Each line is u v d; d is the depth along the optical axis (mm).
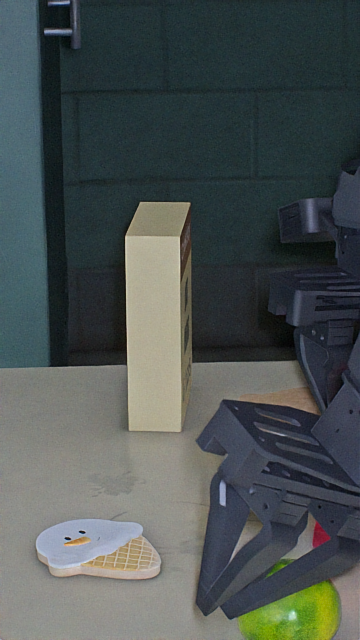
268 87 3821
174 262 1380
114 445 1397
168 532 1231
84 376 1563
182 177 3874
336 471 818
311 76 3819
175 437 1412
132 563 1160
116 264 3928
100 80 3798
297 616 1017
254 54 3798
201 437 815
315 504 875
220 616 1104
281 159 3873
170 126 3837
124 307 3960
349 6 3776
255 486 837
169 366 1407
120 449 1388
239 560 840
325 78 3822
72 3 2048
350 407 833
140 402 1419
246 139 3855
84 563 1161
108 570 1157
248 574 848
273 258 3942
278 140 3859
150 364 1408
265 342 4003
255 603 881
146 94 3813
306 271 1154
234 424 801
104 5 3749
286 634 1018
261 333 3995
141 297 1391
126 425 1441
